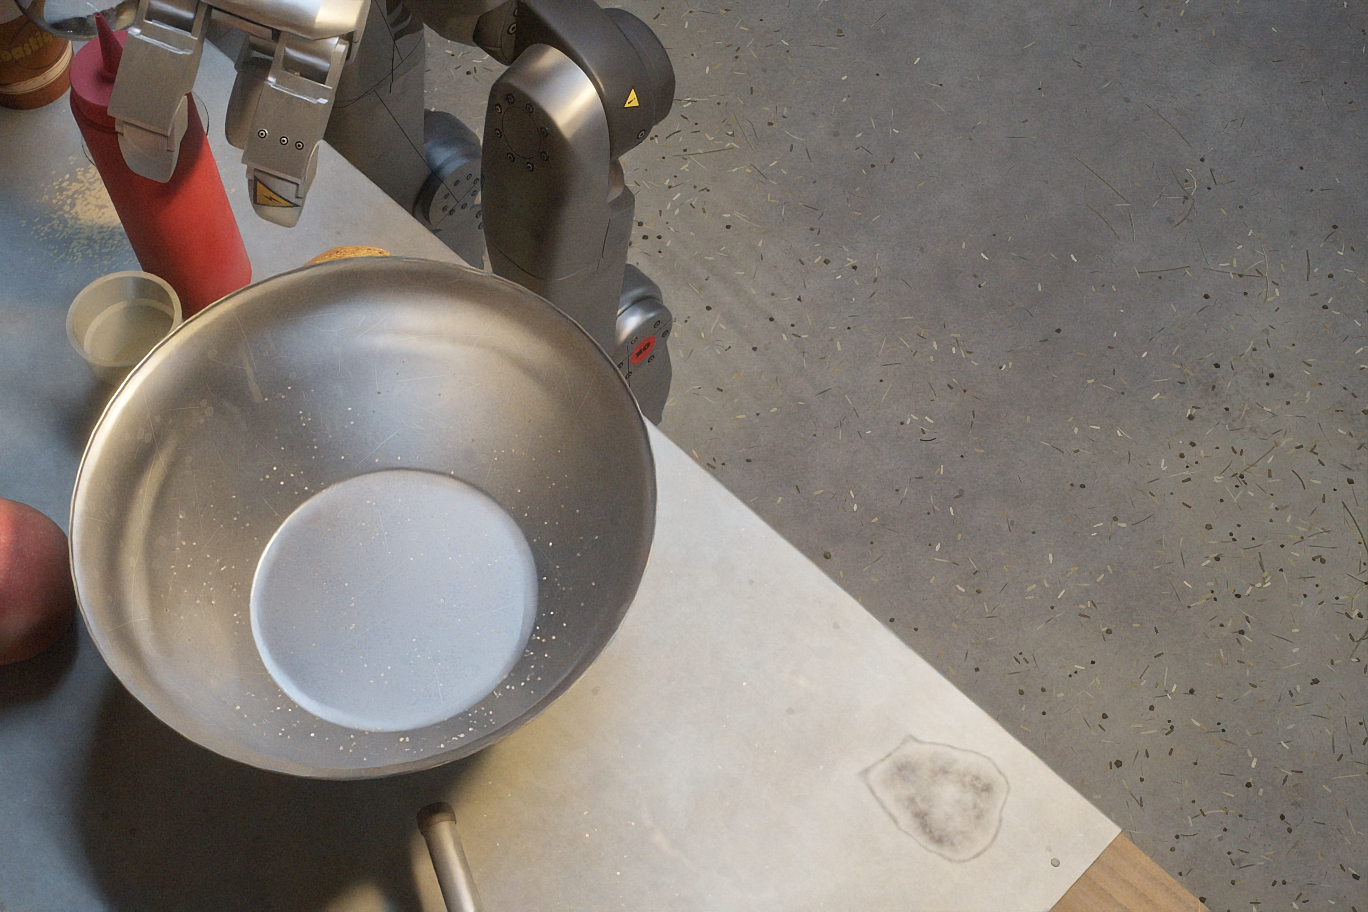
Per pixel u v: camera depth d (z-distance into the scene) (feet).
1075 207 6.836
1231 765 5.832
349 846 2.819
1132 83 7.107
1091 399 6.454
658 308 5.127
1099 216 6.817
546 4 4.184
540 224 4.360
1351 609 6.080
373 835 2.827
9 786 2.864
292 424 3.027
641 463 2.753
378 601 3.002
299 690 2.930
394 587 3.014
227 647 2.900
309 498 3.085
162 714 2.565
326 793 2.858
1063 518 6.238
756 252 6.744
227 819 2.839
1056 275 6.696
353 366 3.019
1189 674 5.976
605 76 4.167
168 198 2.952
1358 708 5.921
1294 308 6.628
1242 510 6.251
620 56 4.195
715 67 7.142
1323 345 6.556
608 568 2.829
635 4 7.294
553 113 4.141
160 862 2.808
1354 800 5.779
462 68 7.145
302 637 2.973
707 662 2.959
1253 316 6.613
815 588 3.019
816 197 6.858
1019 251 6.745
